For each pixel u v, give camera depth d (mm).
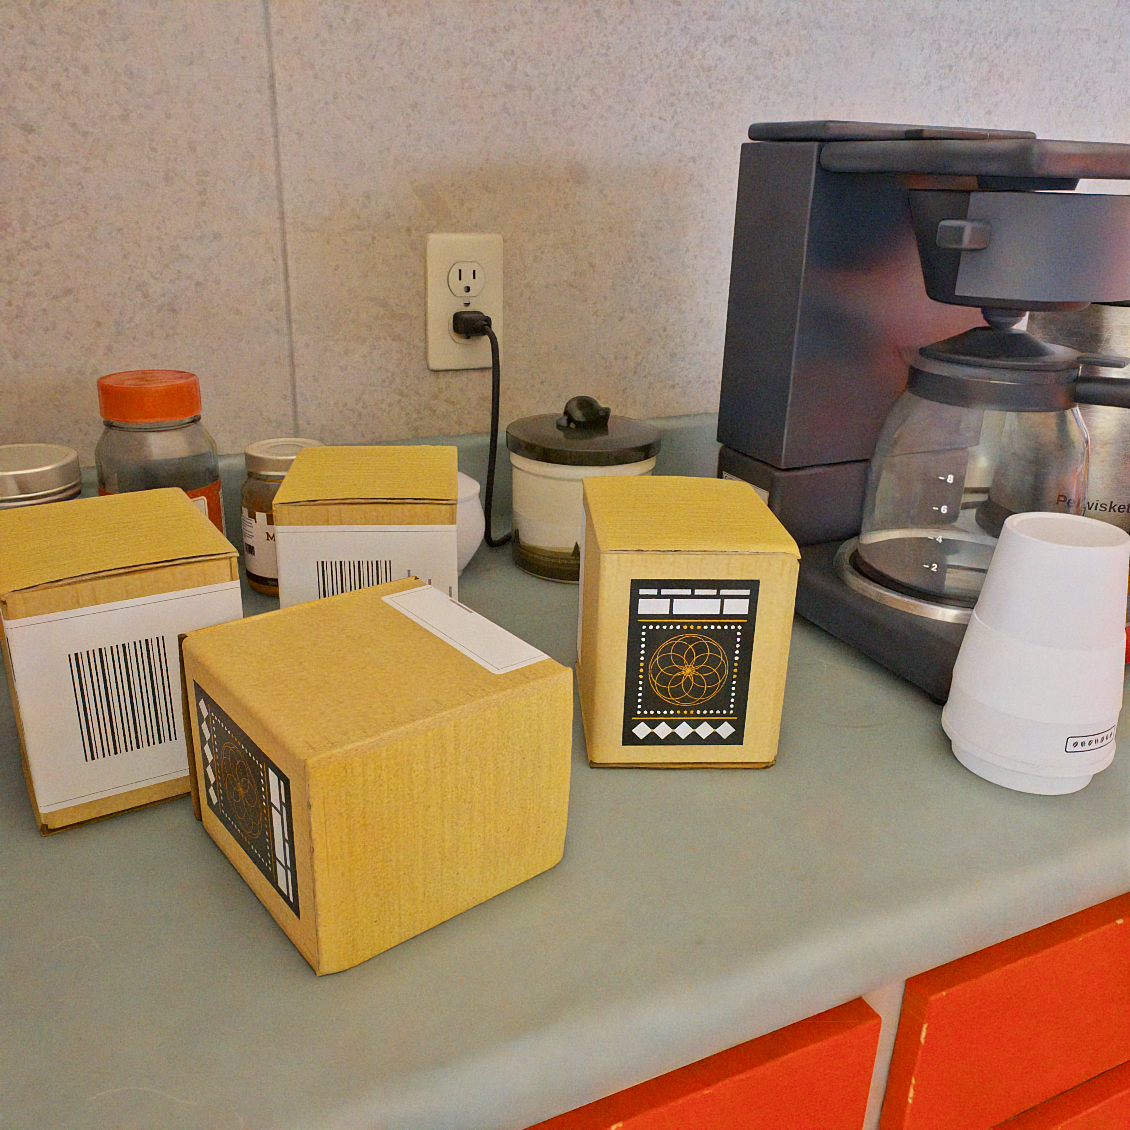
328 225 808
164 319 779
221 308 794
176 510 557
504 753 437
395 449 688
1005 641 539
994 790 557
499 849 454
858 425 758
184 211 760
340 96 780
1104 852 512
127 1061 375
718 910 461
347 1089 365
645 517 567
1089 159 533
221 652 453
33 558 485
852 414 752
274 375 829
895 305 735
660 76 884
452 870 440
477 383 907
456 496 594
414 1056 380
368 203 815
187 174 753
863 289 718
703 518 568
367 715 407
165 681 504
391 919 426
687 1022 409
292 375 835
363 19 768
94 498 573
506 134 844
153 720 507
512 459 814
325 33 761
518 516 824
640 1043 400
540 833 468
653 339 969
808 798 545
